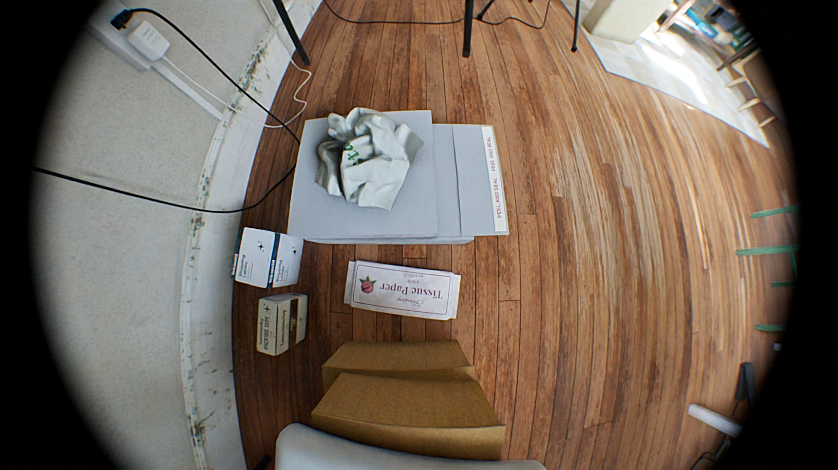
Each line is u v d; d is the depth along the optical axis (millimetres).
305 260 454
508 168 490
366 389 246
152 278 245
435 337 414
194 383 280
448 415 199
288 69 595
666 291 405
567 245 447
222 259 414
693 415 286
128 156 197
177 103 271
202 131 346
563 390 372
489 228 376
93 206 149
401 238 378
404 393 244
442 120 523
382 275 430
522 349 401
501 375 390
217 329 374
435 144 414
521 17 647
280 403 379
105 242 167
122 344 170
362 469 134
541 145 504
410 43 600
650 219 453
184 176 316
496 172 398
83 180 121
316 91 561
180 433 216
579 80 564
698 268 411
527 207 469
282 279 383
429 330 417
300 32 625
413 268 435
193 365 290
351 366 296
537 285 430
